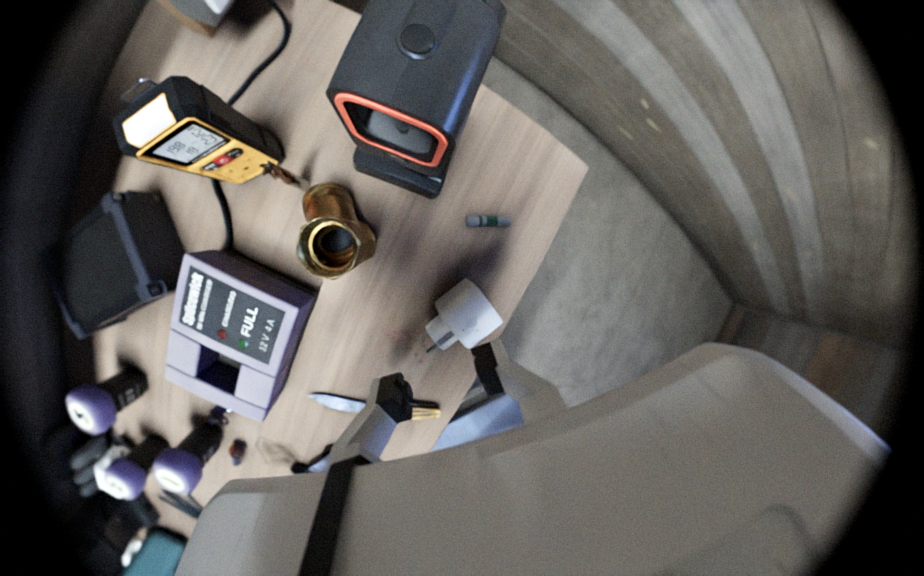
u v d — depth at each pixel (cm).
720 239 126.7
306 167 22.1
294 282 23.4
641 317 155.5
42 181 11.4
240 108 19.1
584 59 78.6
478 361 9.5
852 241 53.9
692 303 168.6
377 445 8.9
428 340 28.9
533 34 78.8
